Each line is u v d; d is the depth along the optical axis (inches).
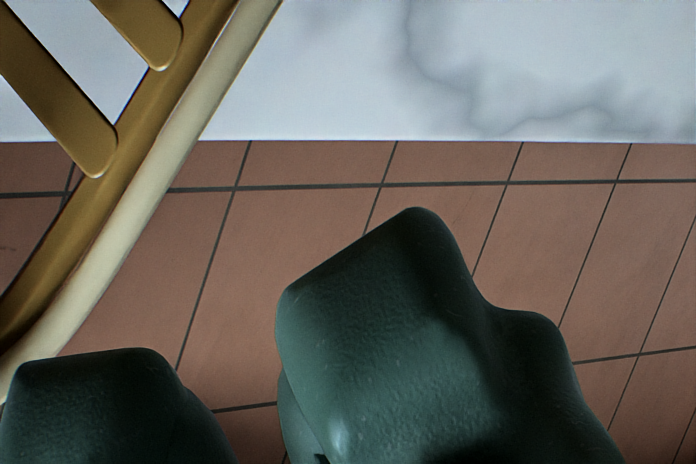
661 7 15.82
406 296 6.10
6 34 7.84
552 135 15.60
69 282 7.62
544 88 15.22
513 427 6.15
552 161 85.63
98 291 7.62
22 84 7.78
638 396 101.44
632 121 16.33
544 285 89.97
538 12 14.70
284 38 12.88
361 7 13.27
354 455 6.07
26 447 6.32
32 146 63.68
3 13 7.86
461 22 14.11
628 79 15.99
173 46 7.57
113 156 7.59
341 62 13.39
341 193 76.41
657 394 102.82
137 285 70.60
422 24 13.81
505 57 14.68
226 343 75.80
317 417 6.11
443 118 14.50
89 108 7.66
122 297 70.33
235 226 72.90
